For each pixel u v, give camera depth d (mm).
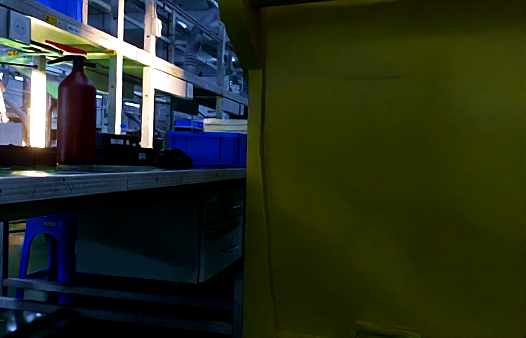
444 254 1141
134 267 1565
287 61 1270
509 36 1078
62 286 2482
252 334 1308
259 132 1283
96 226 1593
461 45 1114
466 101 1114
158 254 1545
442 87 1132
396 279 1184
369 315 1211
